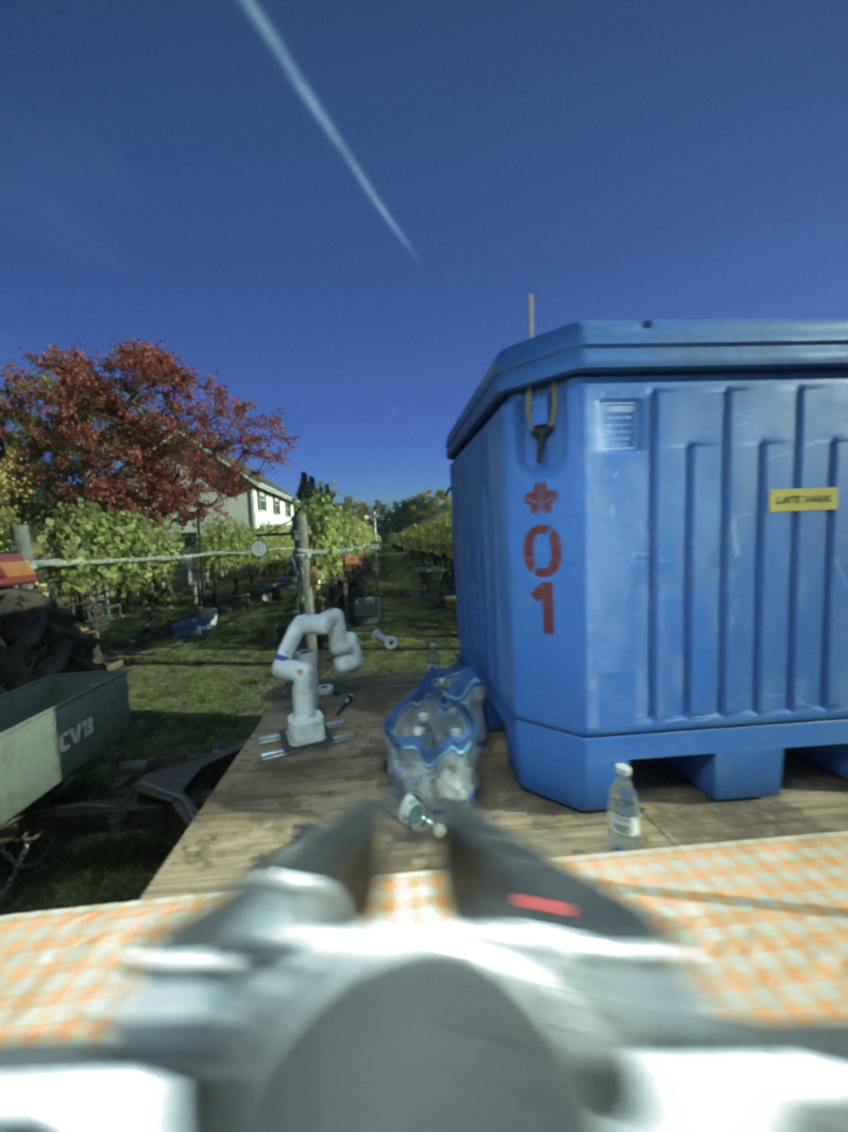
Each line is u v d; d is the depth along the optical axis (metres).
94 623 5.104
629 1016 0.068
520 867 0.106
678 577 1.051
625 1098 0.064
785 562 1.069
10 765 1.197
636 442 1.022
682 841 0.998
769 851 0.676
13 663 1.866
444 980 0.051
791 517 1.074
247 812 1.169
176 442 19.065
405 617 7.040
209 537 8.541
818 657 1.096
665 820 1.071
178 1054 0.066
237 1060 0.052
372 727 1.666
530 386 1.081
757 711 1.100
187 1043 0.066
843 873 0.630
